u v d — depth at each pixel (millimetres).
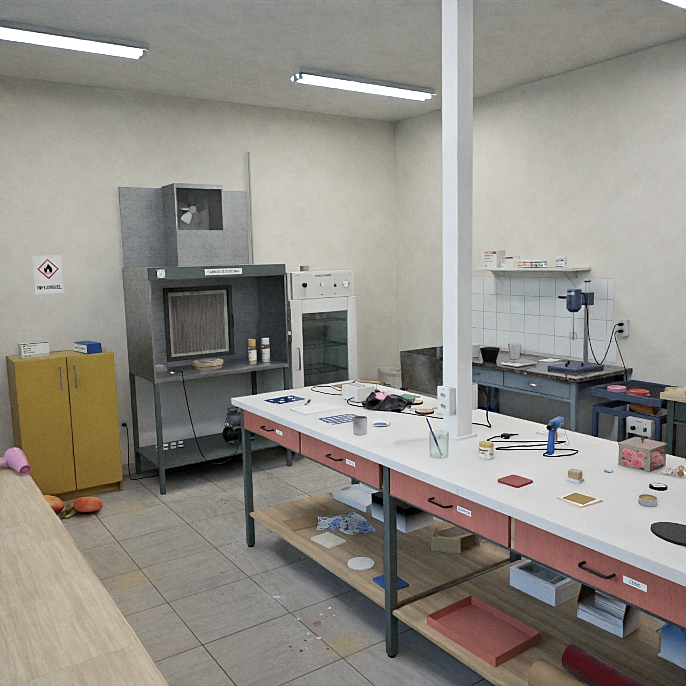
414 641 2926
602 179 4676
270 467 5415
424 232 6281
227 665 2785
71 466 4705
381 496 3721
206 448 5261
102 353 4762
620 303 4650
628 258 4568
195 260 5157
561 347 5093
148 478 5213
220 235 5253
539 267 5001
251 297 5599
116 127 5030
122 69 4503
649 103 4341
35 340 4855
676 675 2308
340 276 5631
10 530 2348
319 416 3337
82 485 4761
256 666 2774
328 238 6189
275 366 5259
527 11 3602
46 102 4744
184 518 4385
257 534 4102
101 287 5081
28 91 4673
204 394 5642
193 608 3248
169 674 2733
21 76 4612
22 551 2174
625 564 1810
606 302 4734
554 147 4983
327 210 6154
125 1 3331
